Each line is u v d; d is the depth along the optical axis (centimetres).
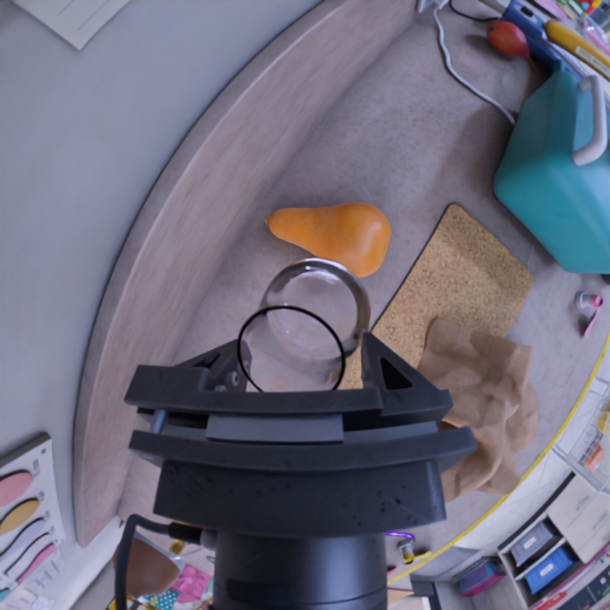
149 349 21.9
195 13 6.6
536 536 93.9
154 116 10.3
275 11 9.9
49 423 13.0
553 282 23.9
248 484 5.7
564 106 10.9
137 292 15.8
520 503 115.6
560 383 24.7
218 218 20.6
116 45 5.1
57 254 9.6
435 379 24.5
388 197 25.5
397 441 6.0
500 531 119.2
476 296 25.1
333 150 25.6
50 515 13.0
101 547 40.4
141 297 16.6
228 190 19.1
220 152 14.9
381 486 5.4
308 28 11.5
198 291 25.7
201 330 28.8
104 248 13.0
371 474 5.7
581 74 13.9
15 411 9.0
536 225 20.0
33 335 9.7
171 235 16.0
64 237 9.5
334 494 5.4
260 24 10.2
